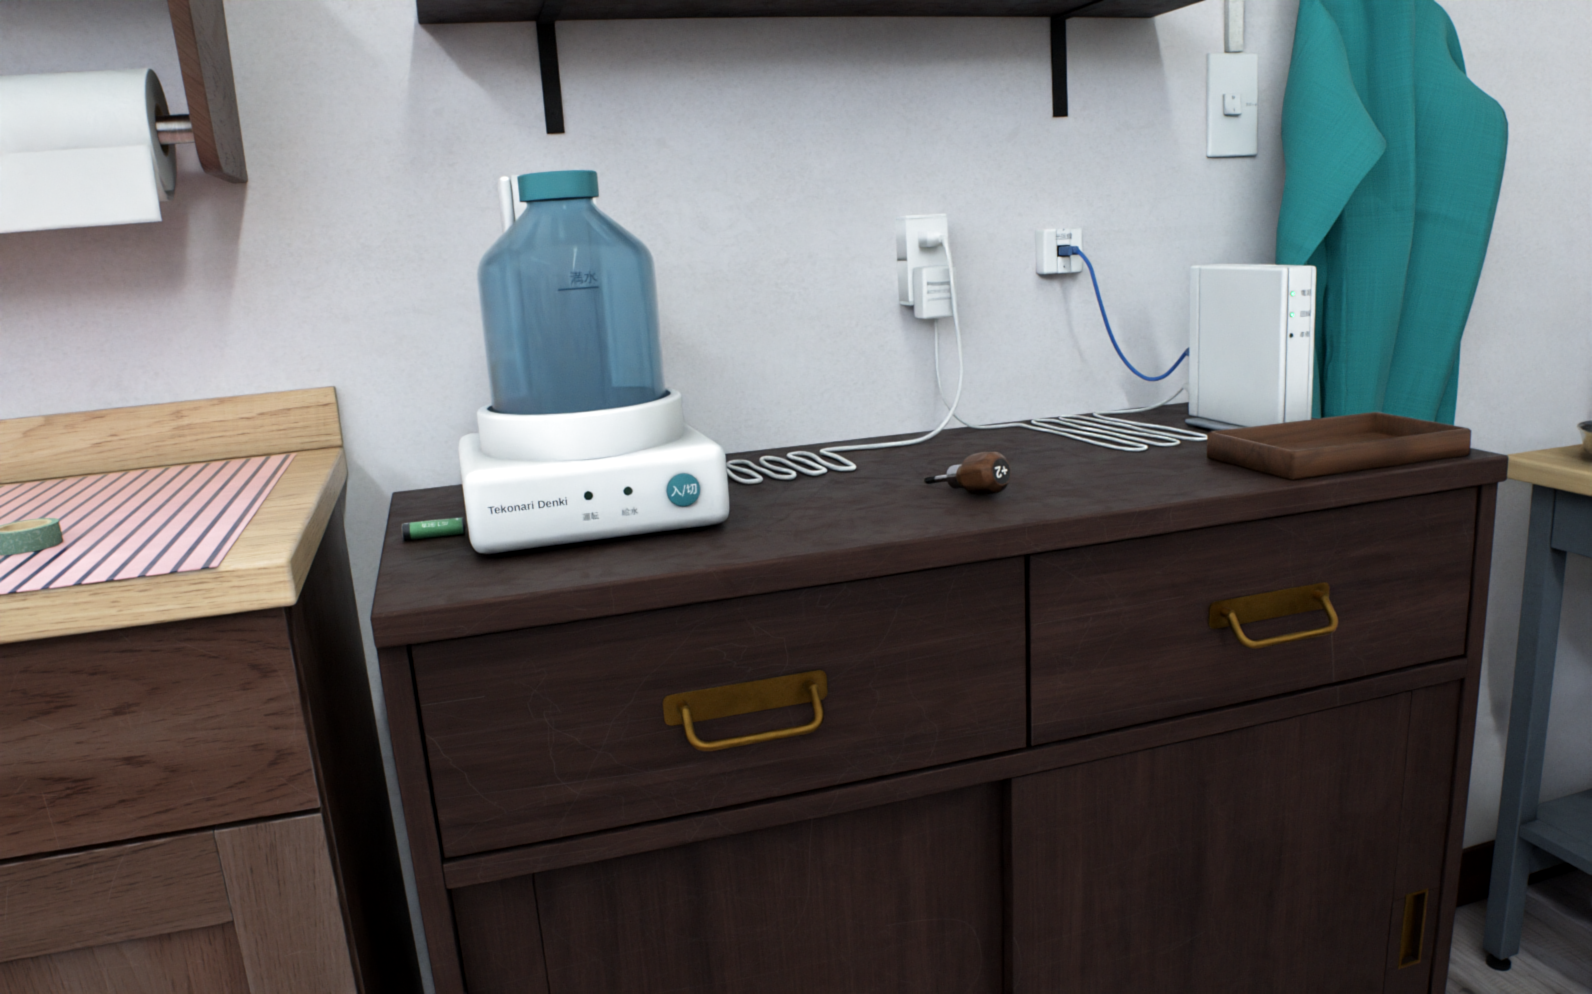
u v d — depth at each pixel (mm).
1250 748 1011
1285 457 967
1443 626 1046
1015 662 918
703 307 1228
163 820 748
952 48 1245
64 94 886
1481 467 1003
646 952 906
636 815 853
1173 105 1335
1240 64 1340
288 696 755
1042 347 1351
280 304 1108
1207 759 999
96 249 1051
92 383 1074
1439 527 1019
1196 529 942
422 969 1294
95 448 1072
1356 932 1101
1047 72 1282
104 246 1053
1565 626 1706
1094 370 1377
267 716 754
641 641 825
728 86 1186
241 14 1045
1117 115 1317
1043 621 918
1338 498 963
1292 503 950
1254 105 1356
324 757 812
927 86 1246
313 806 775
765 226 1228
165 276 1073
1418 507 1007
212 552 735
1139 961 1027
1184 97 1336
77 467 1071
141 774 738
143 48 1027
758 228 1227
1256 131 1364
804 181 1230
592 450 875
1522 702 1503
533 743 818
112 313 1067
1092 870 988
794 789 886
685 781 858
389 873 1116
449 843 816
